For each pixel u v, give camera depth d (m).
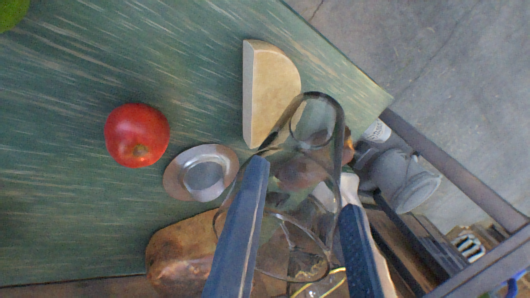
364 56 1.154
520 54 1.716
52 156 0.282
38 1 0.200
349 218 0.163
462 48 1.413
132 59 0.253
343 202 0.980
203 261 0.393
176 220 0.439
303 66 0.343
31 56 0.220
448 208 3.653
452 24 1.258
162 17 0.241
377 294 0.120
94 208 0.351
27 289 0.599
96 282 0.690
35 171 0.285
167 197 0.395
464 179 0.674
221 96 0.321
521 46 1.656
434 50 1.327
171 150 0.342
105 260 0.429
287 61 0.292
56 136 0.270
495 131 2.451
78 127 0.273
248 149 0.401
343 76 0.385
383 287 0.124
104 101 0.267
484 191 0.641
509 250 0.588
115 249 0.422
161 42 0.254
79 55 0.233
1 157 0.261
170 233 0.422
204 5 0.249
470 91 1.757
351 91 0.413
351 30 1.036
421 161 2.179
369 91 0.431
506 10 1.360
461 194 3.449
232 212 0.122
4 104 0.234
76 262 0.403
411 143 0.785
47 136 0.266
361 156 1.191
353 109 0.444
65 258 0.388
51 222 0.336
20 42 0.211
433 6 1.134
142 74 0.266
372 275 0.128
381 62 1.223
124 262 0.453
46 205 0.317
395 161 1.332
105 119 0.280
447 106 1.758
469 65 1.548
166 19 0.243
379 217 2.112
